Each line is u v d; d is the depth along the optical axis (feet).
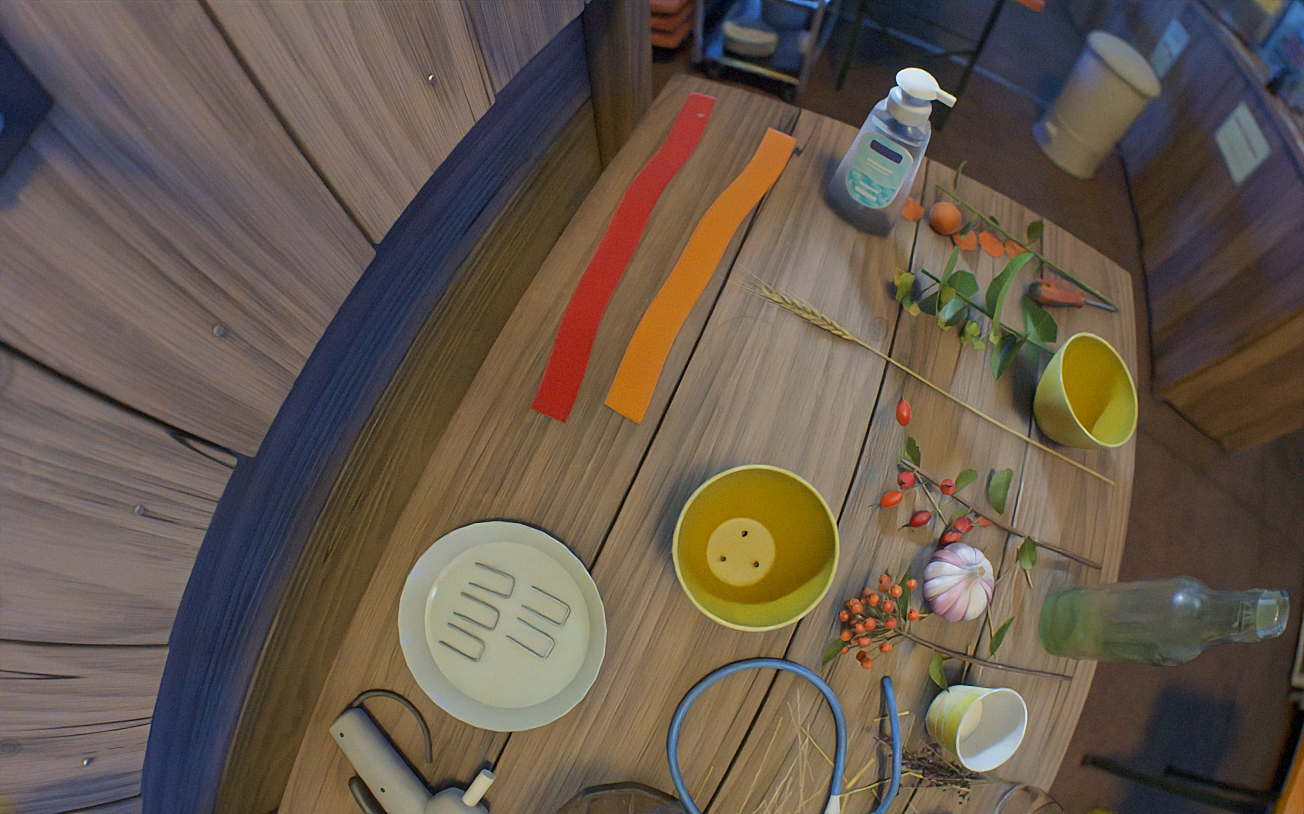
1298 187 1.572
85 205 0.341
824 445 1.258
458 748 1.049
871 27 5.922
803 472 1.239
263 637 1.241
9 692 0.278
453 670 1.106
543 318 1.404
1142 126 4.425
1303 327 1.781
